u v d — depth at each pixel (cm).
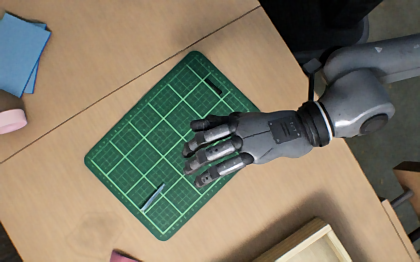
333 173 70.8
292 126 50.5
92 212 70.6
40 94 71.3
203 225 70.5
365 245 70.3
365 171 156.6
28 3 72.0
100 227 70.5
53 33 71.8
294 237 66.9
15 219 70.5
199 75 71.1
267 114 51.3
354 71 50.3
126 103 71.3
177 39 71.7
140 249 70.3
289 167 70.8
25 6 72.0
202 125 52.0
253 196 70.7
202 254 70.3
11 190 70.7
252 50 71.6
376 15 158.9
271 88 71.4
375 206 70.6
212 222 70.5
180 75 71.1
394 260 70.2
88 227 70.5
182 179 70.5
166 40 71.7
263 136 49.4
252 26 71.8
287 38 133.2
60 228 70.5
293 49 133.0
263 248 70.3
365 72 50.3
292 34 133.2
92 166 70.5
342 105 48.9
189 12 71.9
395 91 157.7
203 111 70.9
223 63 71.5
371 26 158.7
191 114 70.9
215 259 70.3
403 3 159.1
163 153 70.6
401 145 156.9
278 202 70.6
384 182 156.4
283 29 133.3
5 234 76.2
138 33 71.7
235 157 49.3
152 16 71.9
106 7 71.9
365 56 51.9
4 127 65.6
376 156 156.8
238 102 71.0
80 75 71.5
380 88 48.9
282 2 133.5
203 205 70.3
